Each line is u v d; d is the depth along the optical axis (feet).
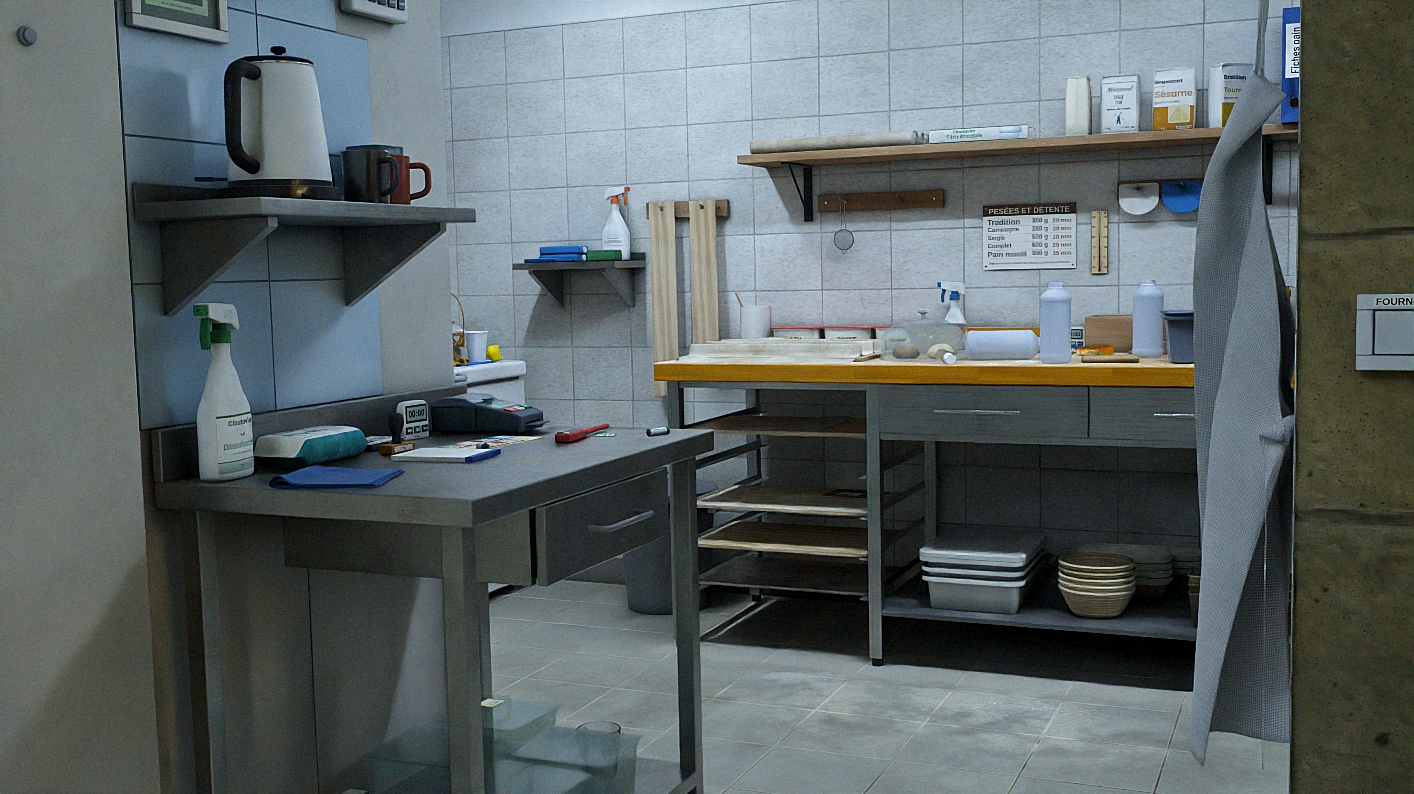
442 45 17.886
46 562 6.162
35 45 6.069
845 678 13.324
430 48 9.182
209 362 7.374
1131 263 14.737
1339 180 4.937
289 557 7.541
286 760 8.003
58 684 6.231
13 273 5.985
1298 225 5.003
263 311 7.744
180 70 7.156
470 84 17.771
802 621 15.502
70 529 6.278
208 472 6.938
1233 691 6.051
